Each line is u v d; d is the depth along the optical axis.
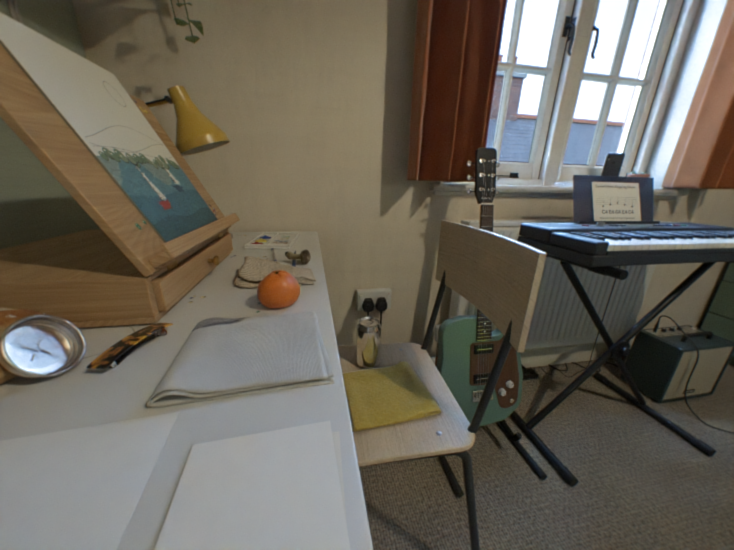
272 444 0.199
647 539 0.788
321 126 0.972
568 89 1.197
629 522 0.827
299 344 0.315
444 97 0.921
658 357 1.269
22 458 0.187
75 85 0.381
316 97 0.941
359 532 0.152
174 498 0.164
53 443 0.198
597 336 1.353
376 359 0.745
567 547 0.765
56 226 0.684
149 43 0.817
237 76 0.882
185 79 0.859
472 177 0.937
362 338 0.721
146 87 0.847
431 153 1.002
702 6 1.181
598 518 0.835
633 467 0.990
